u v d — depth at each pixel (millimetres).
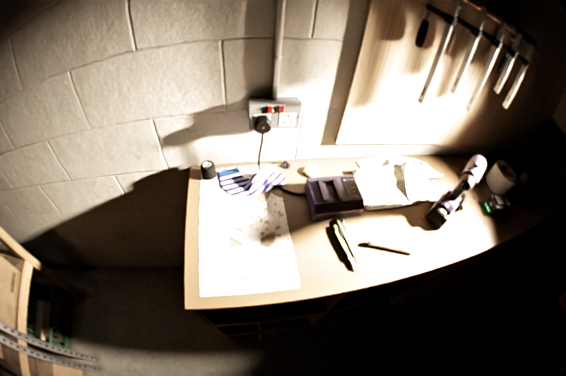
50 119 571
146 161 812
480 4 358
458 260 693
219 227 727
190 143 790
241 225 737
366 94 714
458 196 715
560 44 416
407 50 596
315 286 636
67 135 641
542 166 1133
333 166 912
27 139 586
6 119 482
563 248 1665
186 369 1127
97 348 1084
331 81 687
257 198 801
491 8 390
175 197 988
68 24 376
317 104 747
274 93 674
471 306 1397
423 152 993
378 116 788
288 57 613
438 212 746
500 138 956
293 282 639
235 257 673
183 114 699
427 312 1400
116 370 1026
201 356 1192
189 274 630
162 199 984
